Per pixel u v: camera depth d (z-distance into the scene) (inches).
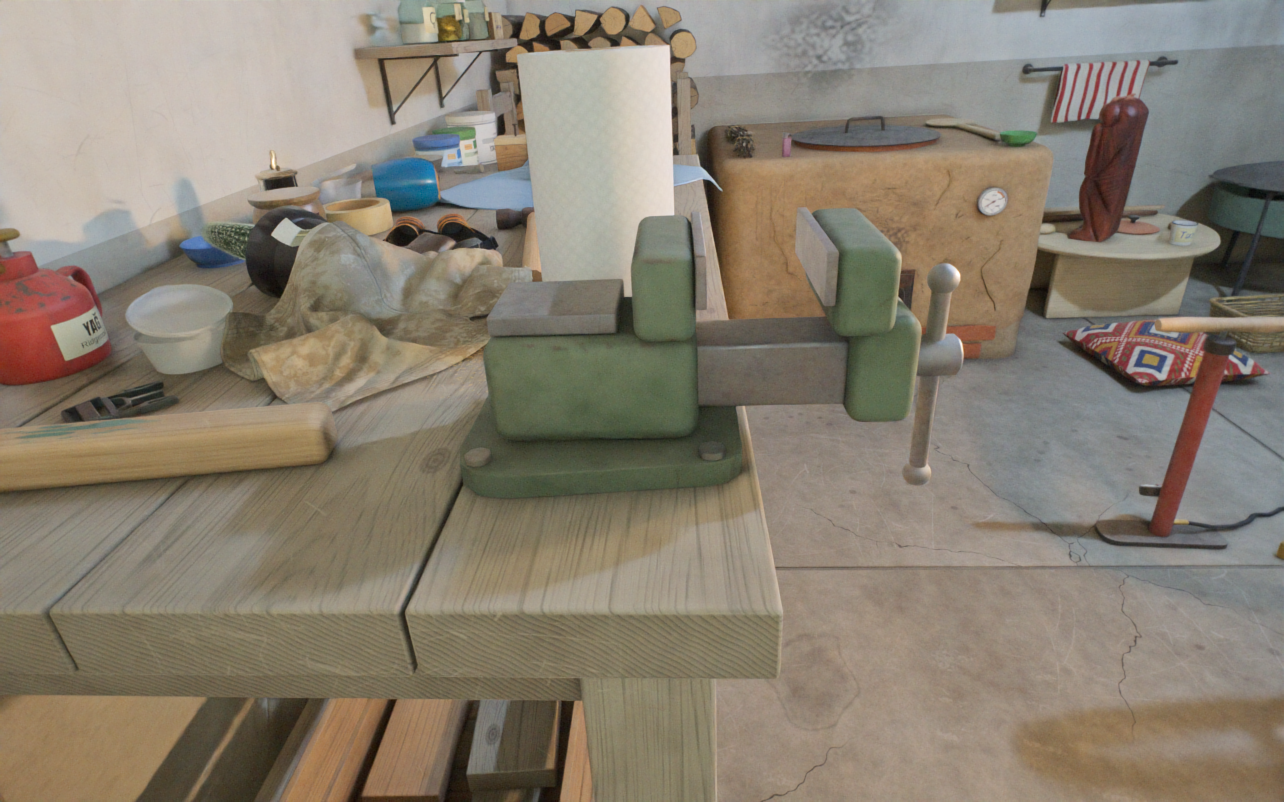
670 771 16.55
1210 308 99.75
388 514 16.02
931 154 86.66
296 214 28.45
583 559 14.32
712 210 107.33
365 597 13.65
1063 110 114.26
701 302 14.90
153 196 36.58
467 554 14.65
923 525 66.13
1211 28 111.06
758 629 12.95
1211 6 109.80
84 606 13.85
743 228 90.84
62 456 17.21
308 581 14.15
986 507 68.01
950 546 63.33
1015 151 85.79
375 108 63.84
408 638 13.76
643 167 22.71
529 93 22.34
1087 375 90.97
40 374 23.63
